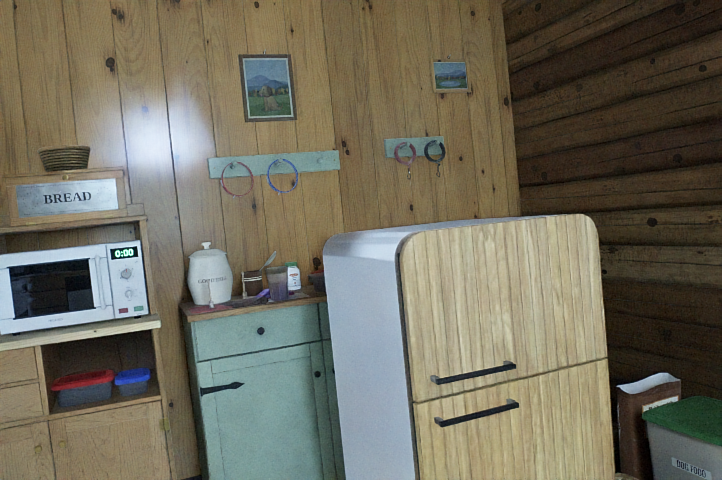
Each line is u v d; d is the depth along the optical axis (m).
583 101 2.651
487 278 1.362
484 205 3.076
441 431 1.319
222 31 2.596
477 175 3.059
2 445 1.894
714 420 1.922
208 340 2.156
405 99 2.912
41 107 2.344
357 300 1.559
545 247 1.420
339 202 2.795
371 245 1.459
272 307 2.225
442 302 1.318
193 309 2.254
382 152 2.870
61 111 2.371
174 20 2.523
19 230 2.035
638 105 2.367
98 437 1.999
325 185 2.770
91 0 2.405
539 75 2.906
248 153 2.642
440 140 2.960
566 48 2.729
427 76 2.954
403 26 2.906
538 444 1.417
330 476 2.324
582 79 2.650
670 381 2.293
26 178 2.049
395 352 1.370
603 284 2.663
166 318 2.523
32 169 2.335
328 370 2.318
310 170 2.724
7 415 1.897
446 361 1.322
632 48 2.360
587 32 2.577
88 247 2.046
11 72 2.304
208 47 2.575
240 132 2.628
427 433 1.305
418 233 1.294
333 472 2.328
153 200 2.501
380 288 1.410
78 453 1.976
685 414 2.003
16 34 2.309
